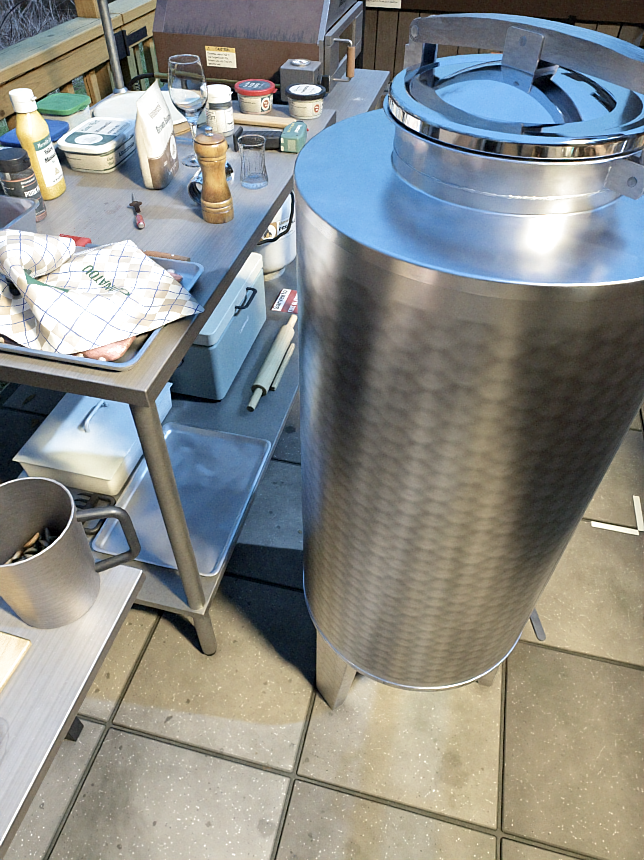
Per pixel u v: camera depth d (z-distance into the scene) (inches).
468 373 23.01
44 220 45.28
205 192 43.82
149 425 35.51
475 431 25.01
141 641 59.00
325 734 53.18
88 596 25.94
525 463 26.30
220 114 55.72
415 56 27.27
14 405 82.48
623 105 23.10
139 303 35.86
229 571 64.61
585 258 20.88
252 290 69.65
